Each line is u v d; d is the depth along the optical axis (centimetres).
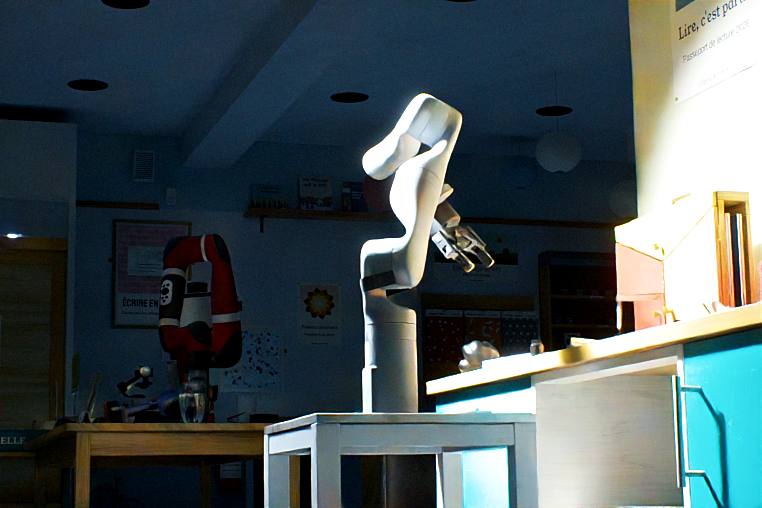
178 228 965.2
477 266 1023.0
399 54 803.9
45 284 884.8
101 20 739.4
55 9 721.9
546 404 289.9
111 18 736.6
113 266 947.9
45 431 682.7
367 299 270.5
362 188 945.4
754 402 214.9
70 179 890.3
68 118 925.1
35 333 878.4
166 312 565.1
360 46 788.6
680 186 357.9
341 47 722.8
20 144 885.0
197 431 486.1
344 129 963.8
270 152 993.1
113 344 941.5
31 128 888.5
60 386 876.6
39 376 875.0
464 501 323.5
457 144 1009.5
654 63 372.7
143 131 960.4
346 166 1007.4
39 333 879.1
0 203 894.9
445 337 998.2
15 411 867.7
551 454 288.5
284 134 974.2
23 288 880.6
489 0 719.3
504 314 1013.6
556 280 1037.8
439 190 288.2
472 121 948.8
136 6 718.6
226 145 916.6
